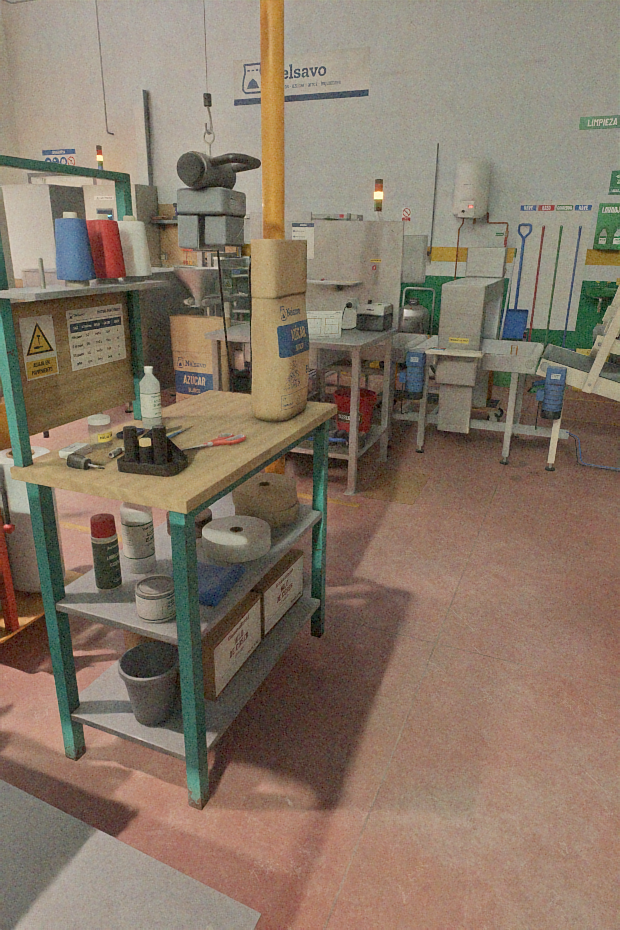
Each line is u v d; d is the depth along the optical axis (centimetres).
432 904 138.1
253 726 187.6
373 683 206.5
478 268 442.9
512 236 649.0
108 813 158.8
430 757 177.3
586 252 626.5
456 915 135.9
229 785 167.3
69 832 148.4
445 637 230.9
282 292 173.6
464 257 673.1
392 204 685.3
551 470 398.8
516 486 373.7
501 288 440.8
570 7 573.9
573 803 163.3
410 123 654.3
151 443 145.5
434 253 683.7
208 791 161.7
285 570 209.1
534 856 149.1
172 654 169.5
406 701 198.6
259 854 148.7
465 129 636.3
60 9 766.9
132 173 795.6
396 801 163.2
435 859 148.1
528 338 666.6
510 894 140.4
